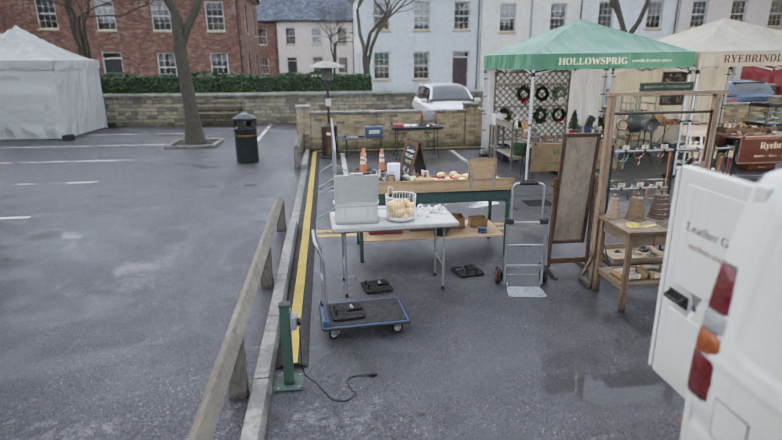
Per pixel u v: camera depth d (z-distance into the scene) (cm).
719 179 241.1
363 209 500.6
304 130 1324.2
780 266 185.6
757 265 193.7
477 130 1376.4
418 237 613.2
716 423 208.3
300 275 561.9
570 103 1266.1
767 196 194.8
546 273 541.6
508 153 1131.1
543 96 1241.2
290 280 557.7
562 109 1246.5
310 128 1330.1
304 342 432.8
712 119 500.4
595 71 1252.3
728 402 201.7
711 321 211.8
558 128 1267.6
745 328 196.8
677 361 275.3
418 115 1352.8
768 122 1139.4
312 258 618.8
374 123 1345.4
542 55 928.1
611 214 500.4
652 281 488.5
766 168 1087.3
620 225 480.5
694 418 223.2
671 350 279.7
